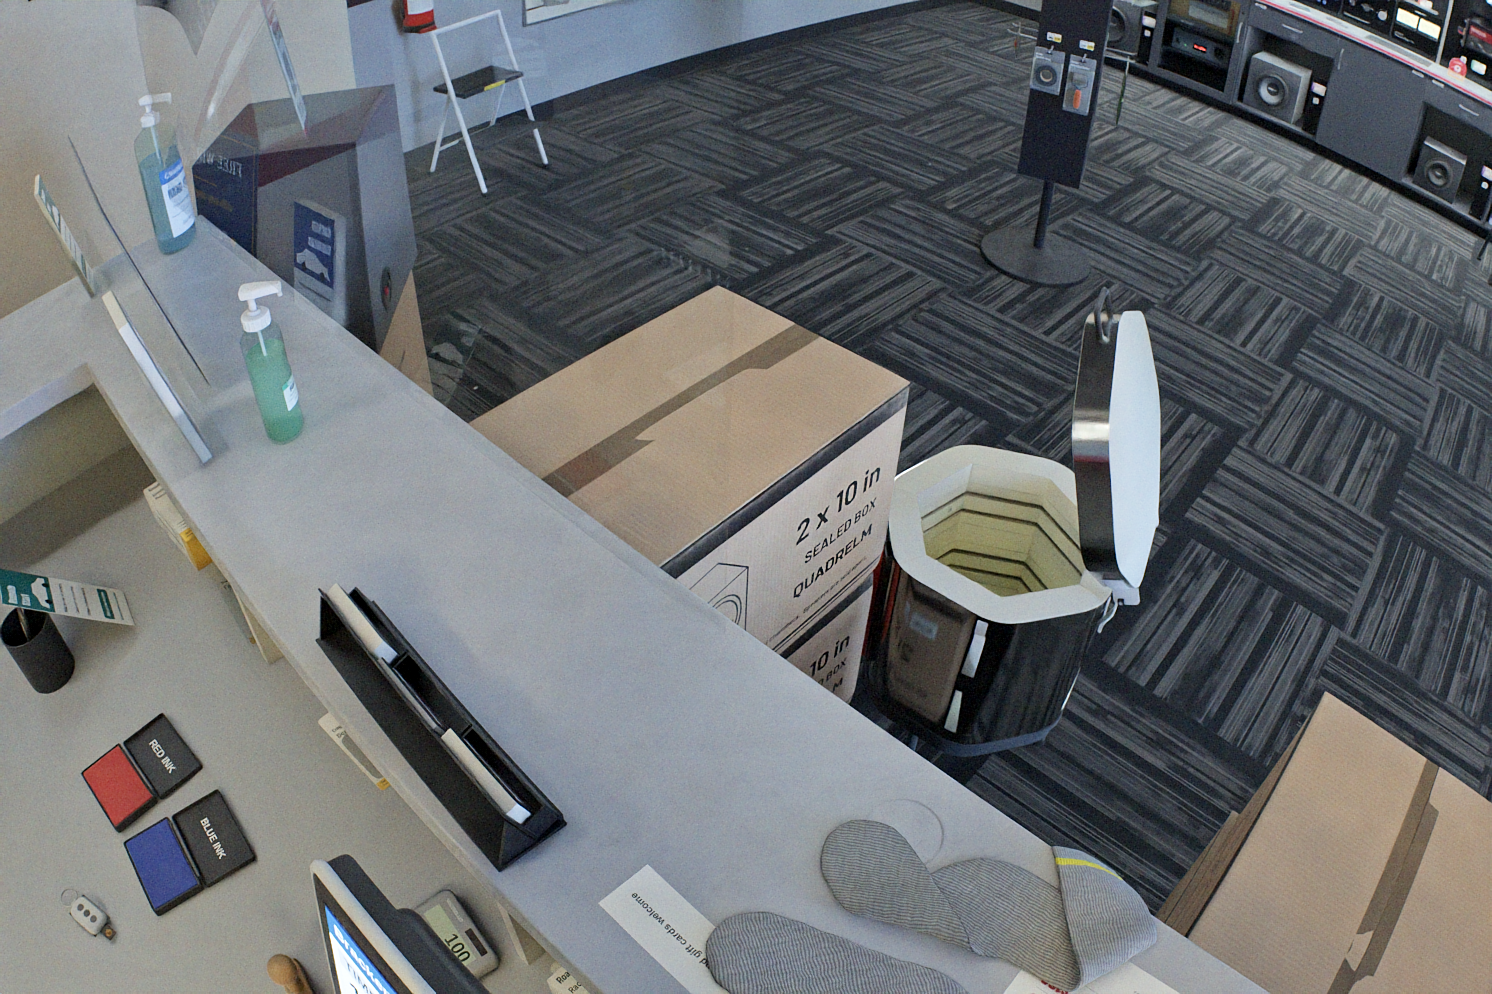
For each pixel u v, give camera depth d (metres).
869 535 1.560
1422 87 4.641
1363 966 0.899
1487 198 4.701
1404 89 4.742
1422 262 4.433
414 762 0.796
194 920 0.937
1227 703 2.362
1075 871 0.731
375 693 0.845
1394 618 2.568
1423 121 5.178
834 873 0.736
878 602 1.987
